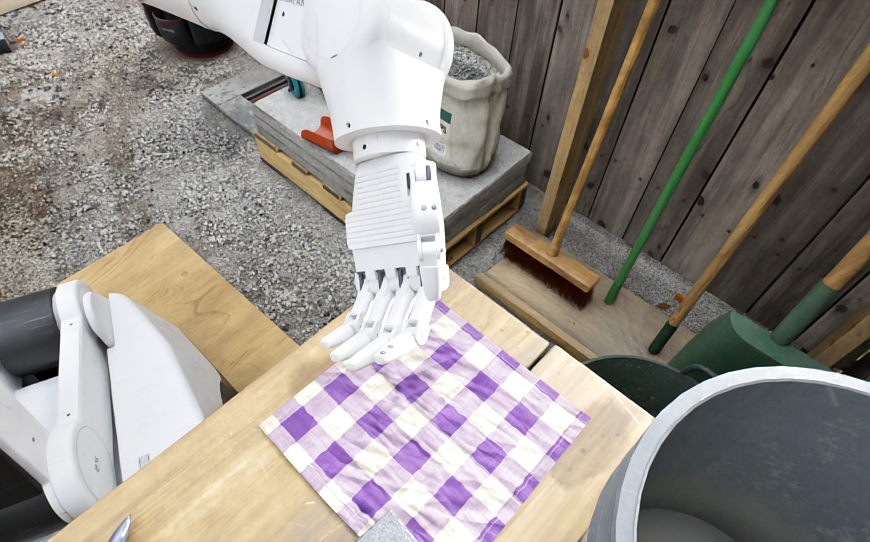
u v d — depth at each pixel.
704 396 0.307
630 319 1.571
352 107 0.357
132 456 0.928
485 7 1.577
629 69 1.155
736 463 0.404
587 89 1.333
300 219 1.814
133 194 1.867
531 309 1.547
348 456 0.520
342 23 0.349
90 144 2.022
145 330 1.084
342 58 0.352
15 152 1.973
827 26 1.037
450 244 1.594
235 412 0.546
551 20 1.448
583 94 1.349
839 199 1.200
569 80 1.517
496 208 1.693
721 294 1.573
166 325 1.259
